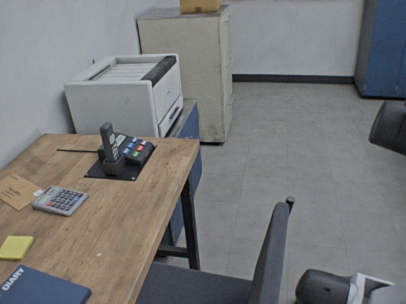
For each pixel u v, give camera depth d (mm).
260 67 3826
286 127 2894
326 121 2939
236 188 2212
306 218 1915
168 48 2351
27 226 904
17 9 1213
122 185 1040
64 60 1545
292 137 2736
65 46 1542
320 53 3581
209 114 2563
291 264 1643
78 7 1614
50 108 1472
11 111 1238
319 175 2260
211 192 2197
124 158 1115
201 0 2205
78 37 1640
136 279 729
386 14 2791
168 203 948
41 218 930
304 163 2399
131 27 2241
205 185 2268
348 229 1808
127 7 2154
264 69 3828
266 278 619
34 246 835
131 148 1154
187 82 2460
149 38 2341
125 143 1175
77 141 1323
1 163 1205
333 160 2402
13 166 1195
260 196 2122
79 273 752
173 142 1252
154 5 2624
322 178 2229
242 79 3949
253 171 2364
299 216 1935
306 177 2253
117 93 1403
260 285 632
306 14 3398
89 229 878
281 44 3630
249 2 3467
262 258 759
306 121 2965
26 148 1309
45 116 1442
